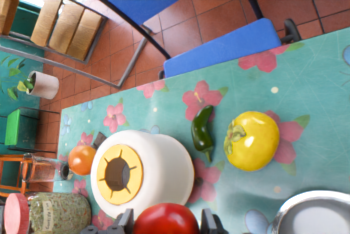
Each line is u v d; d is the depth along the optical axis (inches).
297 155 3.88
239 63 6.65
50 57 97.20
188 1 27.92
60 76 85.52
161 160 8.16
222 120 7.91
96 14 58.43
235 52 11.88
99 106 19.84
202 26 25.96
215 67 8.22
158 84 12.86
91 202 18.97
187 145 10.24
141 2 15.94
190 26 28.71
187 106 10.39
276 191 4.59
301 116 3.75
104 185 11.16
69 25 62.50
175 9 31.64
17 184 96.98
